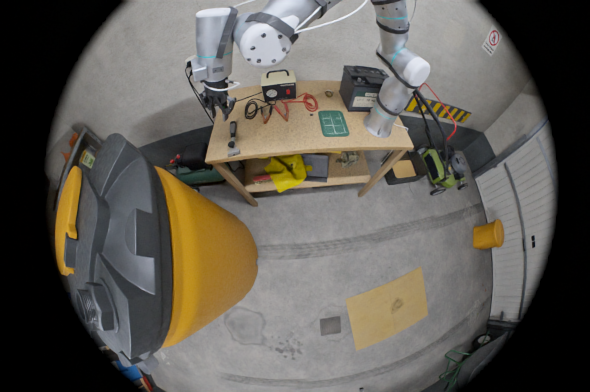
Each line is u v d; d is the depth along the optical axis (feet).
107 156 0.955
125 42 0.853
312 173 4.118
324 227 4.521
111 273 0.555
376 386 2.199
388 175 4.813
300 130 2.359
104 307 0.323
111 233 0.740
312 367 2.823
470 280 3.409
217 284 1.881
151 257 0.887
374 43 2.038
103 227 0.678
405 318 3.295
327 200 4.822
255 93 2.754
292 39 0.727
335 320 3.483
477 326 2.320
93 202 0.657
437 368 1.948
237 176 5.138
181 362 2.395
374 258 4.142
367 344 3.070
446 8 0.773
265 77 2.331
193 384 1.944
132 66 1.404
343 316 3.524
